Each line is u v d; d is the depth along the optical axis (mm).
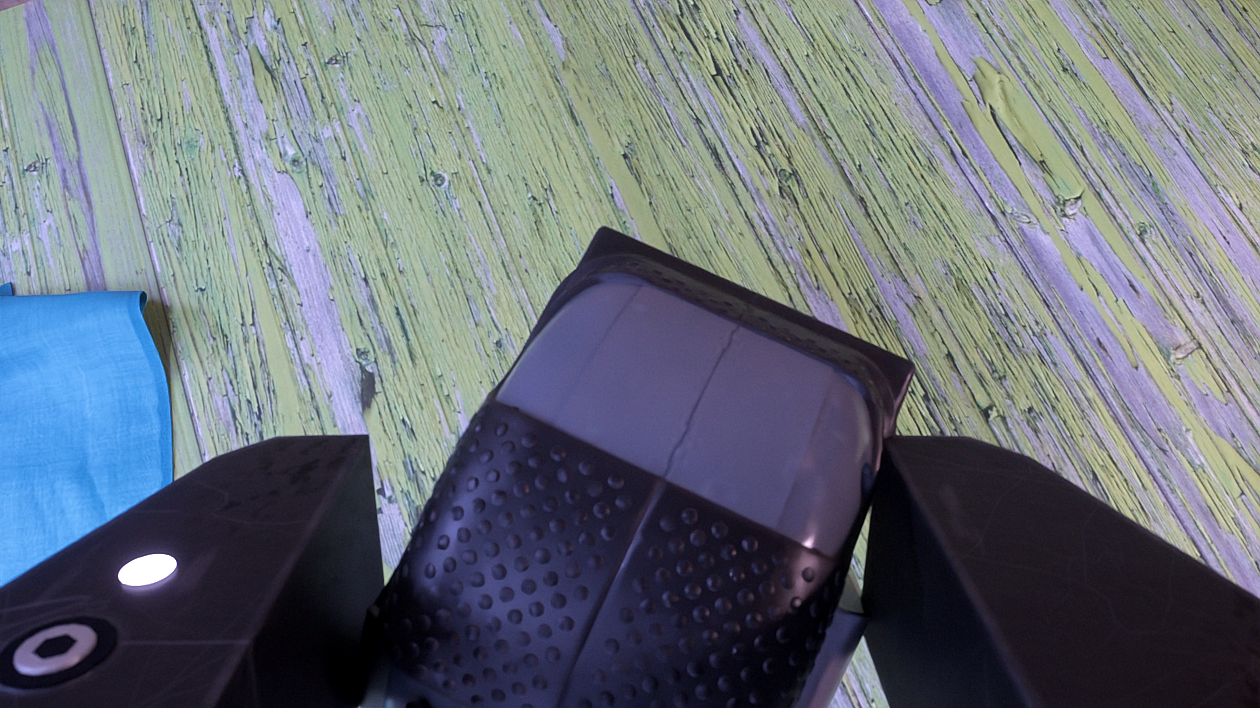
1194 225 398
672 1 445
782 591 83
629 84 429
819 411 93
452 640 83
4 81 439
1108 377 375
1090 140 414
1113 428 368
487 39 440
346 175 416
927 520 88
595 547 83
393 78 433
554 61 435
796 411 93
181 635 71
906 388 111
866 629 110
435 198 411
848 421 95
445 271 398
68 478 364
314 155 420
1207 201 402
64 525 359
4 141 427
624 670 81
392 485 366
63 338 371
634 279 104
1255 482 359
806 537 86
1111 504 357
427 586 84
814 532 86
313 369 384
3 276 402
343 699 94
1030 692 66
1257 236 395
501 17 444
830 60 431
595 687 82
